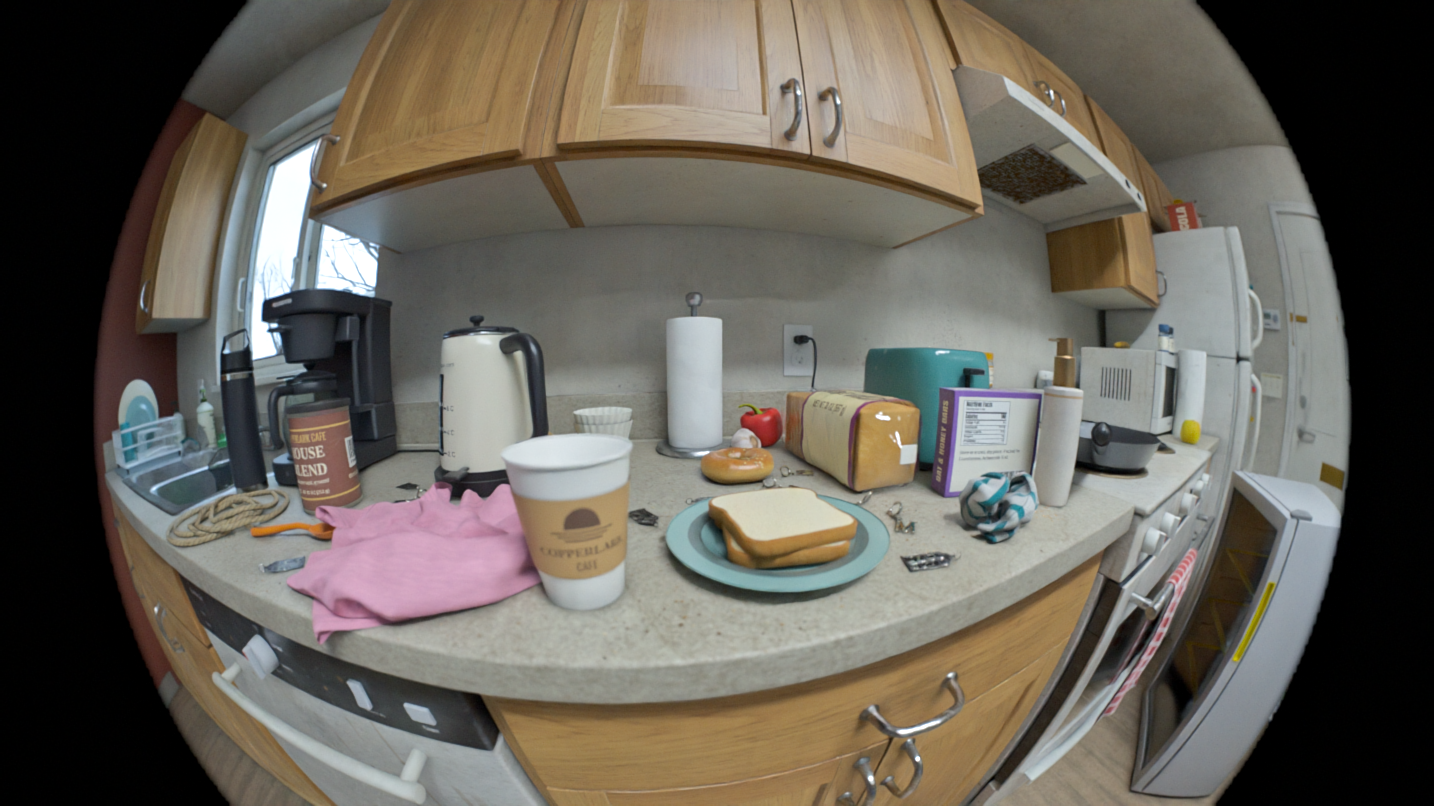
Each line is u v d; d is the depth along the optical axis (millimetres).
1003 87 384
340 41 371
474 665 161
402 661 152
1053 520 306
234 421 243
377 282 620
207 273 366
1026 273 940
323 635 128
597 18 349
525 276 701
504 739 224
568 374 749
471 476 417
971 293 902
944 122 476
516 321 712
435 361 684
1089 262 784
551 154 401
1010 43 481
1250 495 255
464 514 289
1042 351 994
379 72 282
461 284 673
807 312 822
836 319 836
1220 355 491
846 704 244
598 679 176
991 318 927
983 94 435
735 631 213
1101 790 278
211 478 304
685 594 255
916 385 529
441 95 327
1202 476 398
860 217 657
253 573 137
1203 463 371
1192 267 550
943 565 261
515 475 203
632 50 377
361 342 484
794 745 243
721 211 669
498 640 180
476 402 418
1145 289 681
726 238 767
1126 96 576
